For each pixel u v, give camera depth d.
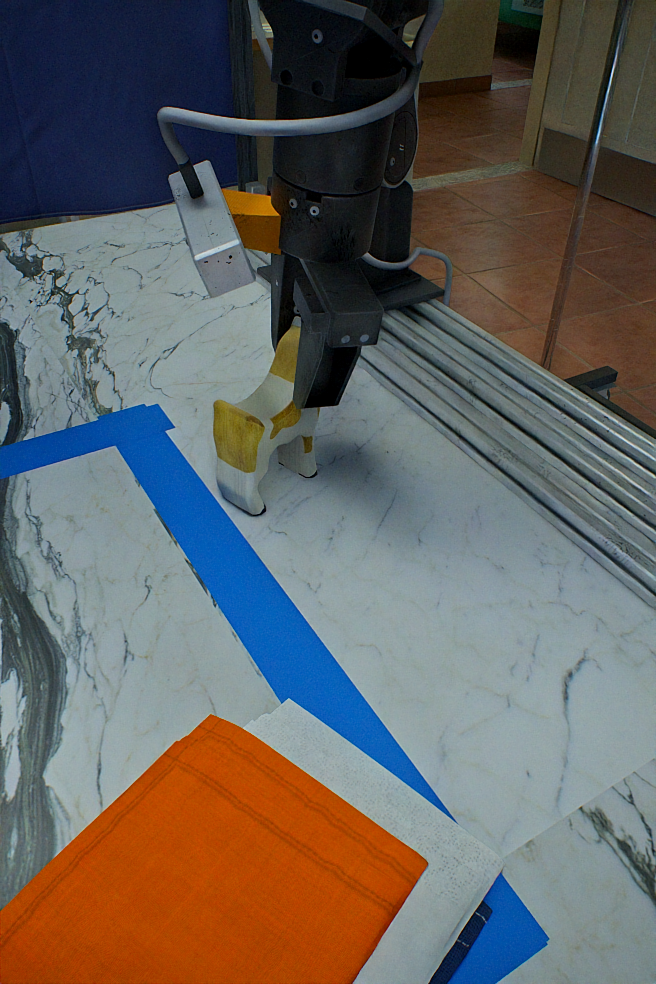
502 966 0.292
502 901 0.310
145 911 0.293
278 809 0.326
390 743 0.365
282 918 0.292
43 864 0.319
